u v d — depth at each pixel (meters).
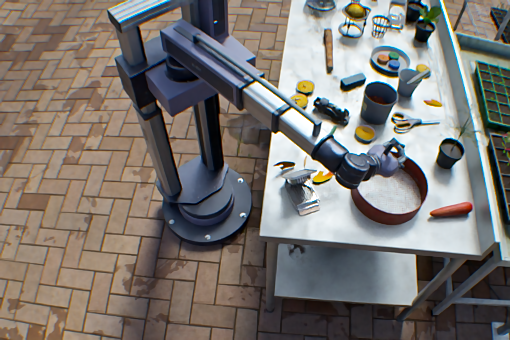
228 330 1.996
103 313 1.965
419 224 1.338
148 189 2.275
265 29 2.941
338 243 1.290
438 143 1.491
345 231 1.303
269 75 2.726
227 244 2.183
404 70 1.538
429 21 1.646
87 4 3.006
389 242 1.301
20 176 2.241
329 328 2.045
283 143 1.423
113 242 2.125
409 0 1.846
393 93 1.446
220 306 2.041
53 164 2.295
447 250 1.309
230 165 2.384
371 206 1.272
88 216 2.172
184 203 2.085
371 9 1.825
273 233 1.278
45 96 2.526
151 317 1.982
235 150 2.432
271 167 1.377
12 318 1.886
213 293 2.066
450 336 2.080
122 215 2.195
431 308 2.134
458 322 2.118
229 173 2.303
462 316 2.130
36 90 2.546
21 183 2.223
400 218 1.294
